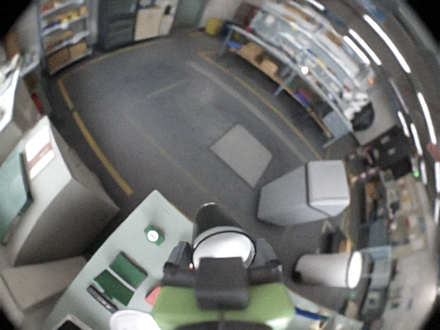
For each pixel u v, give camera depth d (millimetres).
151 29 1764
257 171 1585
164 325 54
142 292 250
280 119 2239
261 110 2111
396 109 1879
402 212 1548
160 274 287
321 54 1795
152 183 1125
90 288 188
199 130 1502
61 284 250
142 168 1134
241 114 1871
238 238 163
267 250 132
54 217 305
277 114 2268
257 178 1548
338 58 1570
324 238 1652
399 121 2720
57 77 950
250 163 1589
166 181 1177
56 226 330
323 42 1618
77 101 1040
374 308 1214
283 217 1153
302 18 1515
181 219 363
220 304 61
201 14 2513
